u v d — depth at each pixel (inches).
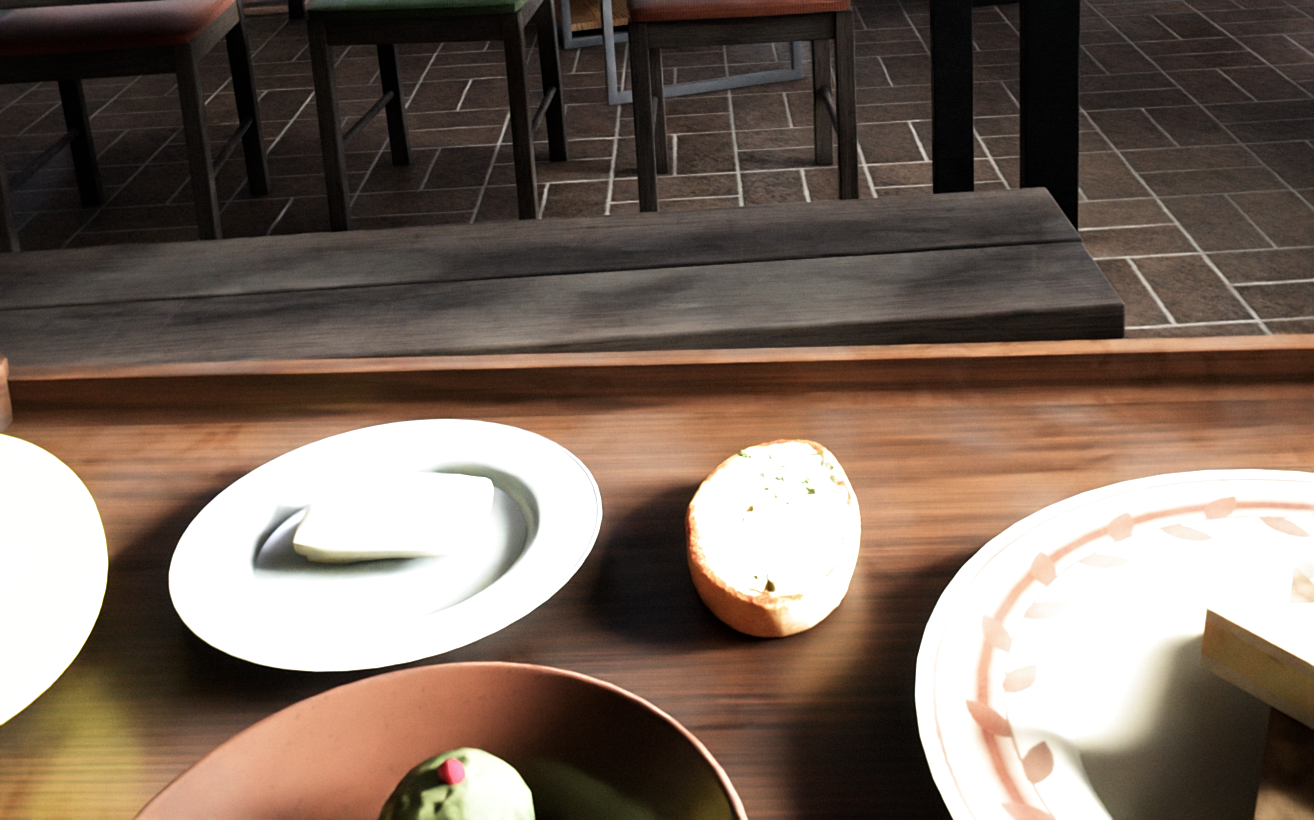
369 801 16.82
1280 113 131.89
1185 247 105.53
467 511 22.44
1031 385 26.46
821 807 17.62
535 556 21.71
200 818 15.95
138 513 24.38
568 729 17.06
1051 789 16.76
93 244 116.24
